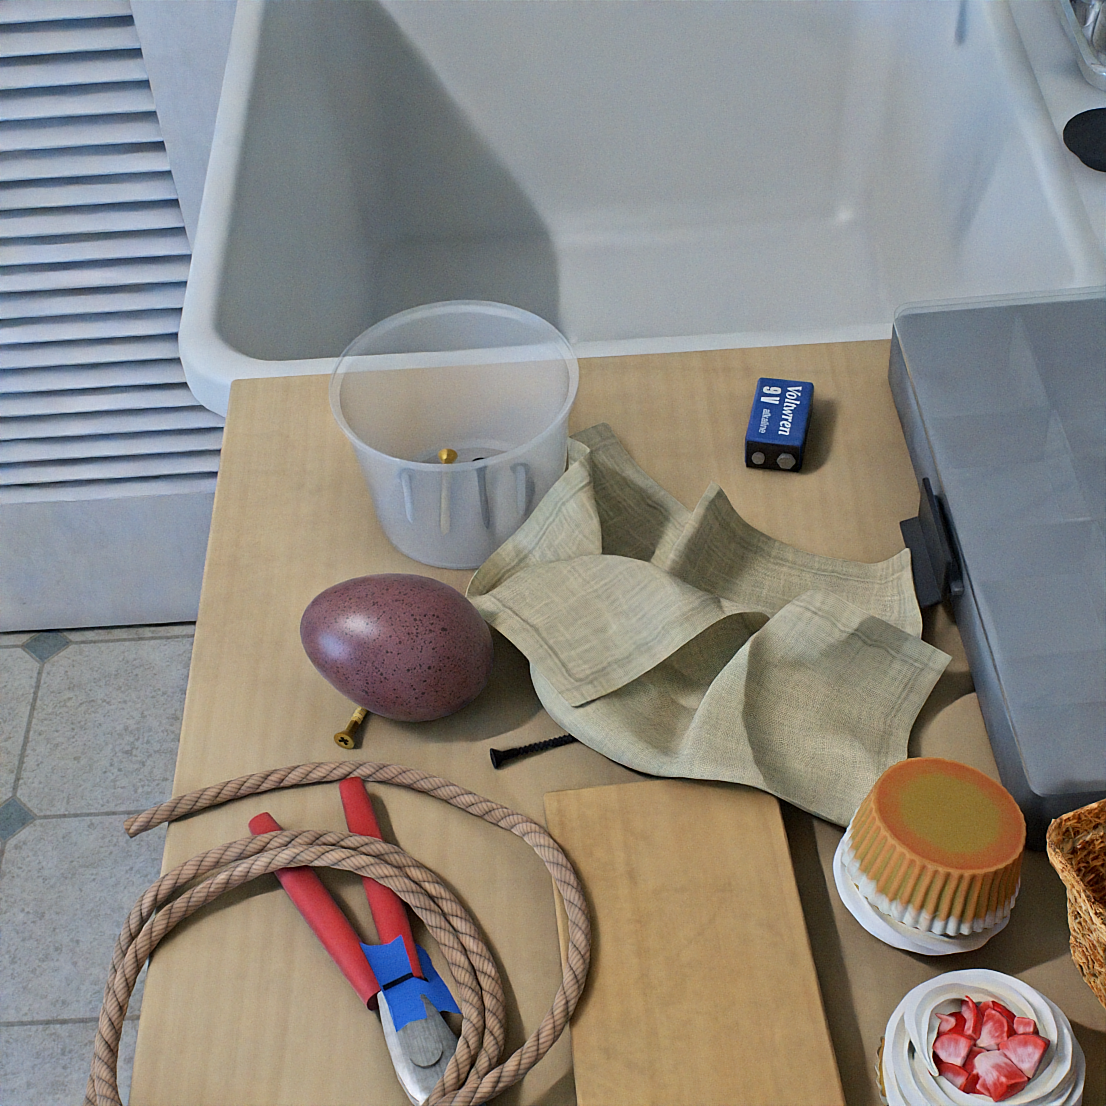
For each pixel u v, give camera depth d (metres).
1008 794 0.671
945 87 1.256
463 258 1.537
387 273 1.523
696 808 0.709
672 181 1.519
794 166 1.512
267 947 0.700
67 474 1.847
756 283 1.495
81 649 1.998
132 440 1.825
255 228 1.112
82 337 1.718
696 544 0.787
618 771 0.747
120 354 1.739
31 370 1.764
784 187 1.524
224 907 0.714
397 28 1.425
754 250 1.523
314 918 0.695
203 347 0.979
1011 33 1.141
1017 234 1.085
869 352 0.914
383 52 1.438
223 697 0.786
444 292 1.510
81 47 1.504
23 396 1.785
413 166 1.505
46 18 1.484
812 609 0.736
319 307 1.286
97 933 1.749
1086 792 0.682
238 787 0.744
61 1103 1.631
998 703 0.721
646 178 1.516
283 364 0.965
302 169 1.279
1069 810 0.688
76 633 2.014
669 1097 0.628
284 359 1.153
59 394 1.784
